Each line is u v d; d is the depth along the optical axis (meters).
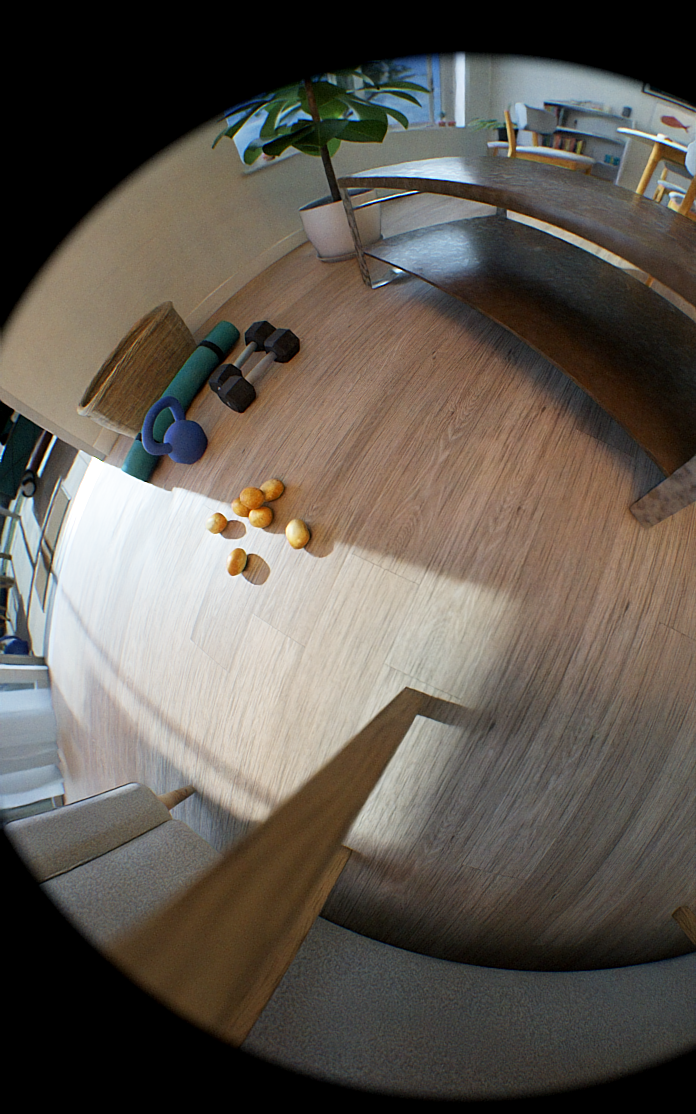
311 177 0.496
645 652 0.533
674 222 0.219
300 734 0.504
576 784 0.491
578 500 0.582
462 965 0.279
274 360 0.643
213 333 0.578
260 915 0.052
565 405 0.622
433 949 0.398
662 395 0.450
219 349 0.616
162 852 0.216
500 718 0.515
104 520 0.587
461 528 0.571
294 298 0.727
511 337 0.662
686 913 0.361
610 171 0.863
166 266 0.368
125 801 0.241
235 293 0.780
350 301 0.705
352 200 0.489
